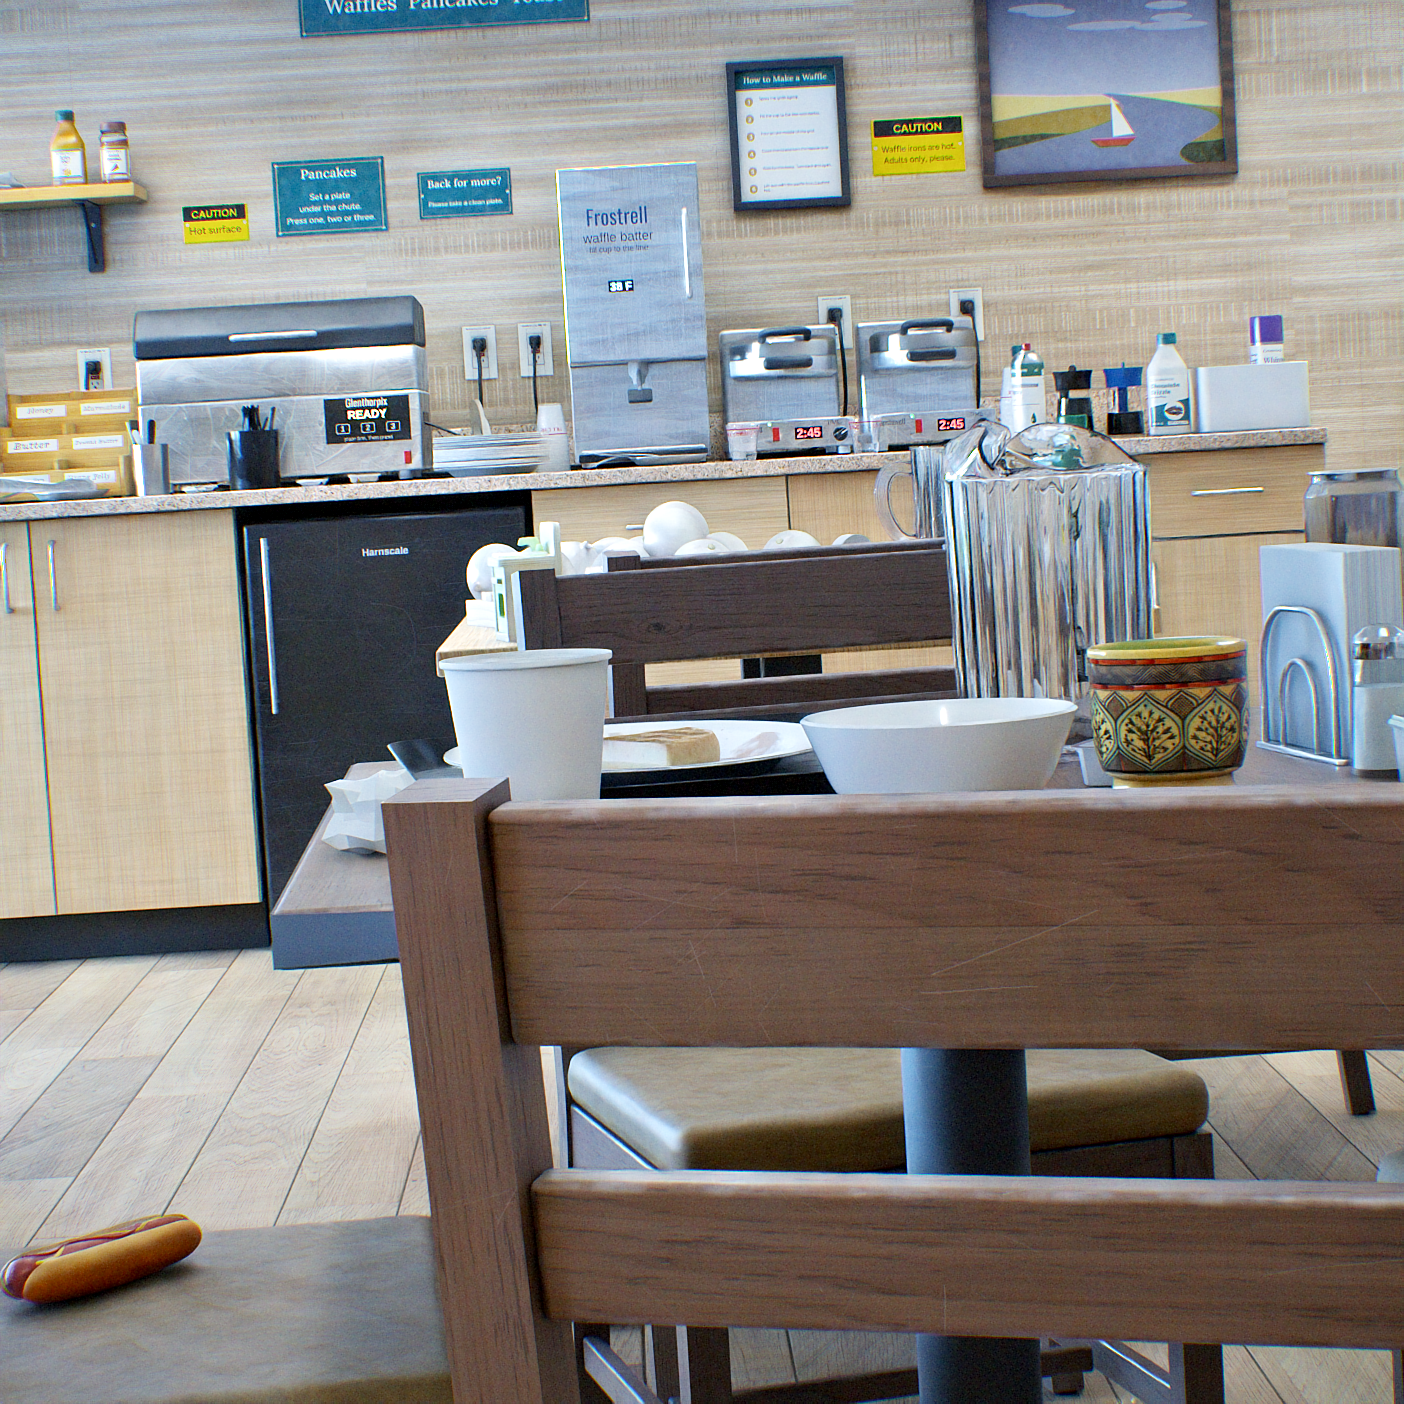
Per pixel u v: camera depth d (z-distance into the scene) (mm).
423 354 6919
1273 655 2120
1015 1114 2022
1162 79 7206
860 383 6957
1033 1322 1054
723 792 1928
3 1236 4276
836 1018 1052
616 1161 2686
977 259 7234
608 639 2884
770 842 1046
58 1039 5734
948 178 7220
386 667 6537
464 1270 1107
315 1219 4270
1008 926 1027
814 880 1044
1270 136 7229
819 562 2936
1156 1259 1036
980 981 1034
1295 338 7264
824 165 7203
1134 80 7205
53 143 7063
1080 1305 1047
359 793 1839
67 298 7194
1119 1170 2567
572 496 6534
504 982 1089
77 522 6515
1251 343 6643
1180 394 6549
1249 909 1002
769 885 1050
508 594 3719
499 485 6499
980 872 1026
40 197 6977
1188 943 1010
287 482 7088
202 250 7193
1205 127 7216
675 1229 1087
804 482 6543
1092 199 7230
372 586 6524
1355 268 7255
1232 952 1006
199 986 6222
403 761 2278
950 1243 1057
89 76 7159
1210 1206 1027
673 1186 1085
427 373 7026
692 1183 1085
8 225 7179
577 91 7187
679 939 1064
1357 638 1930
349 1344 1926
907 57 7198
